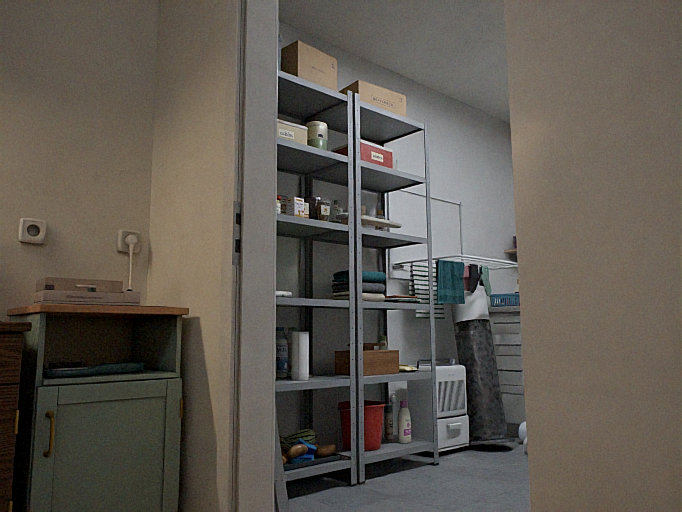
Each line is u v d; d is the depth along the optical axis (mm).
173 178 2011
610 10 759
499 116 4652
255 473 1584
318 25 3264
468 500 2414
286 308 3023
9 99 1860
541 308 816
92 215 1997
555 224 806
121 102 2114
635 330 699
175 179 1998
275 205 1741
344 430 2914
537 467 802
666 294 671
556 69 824
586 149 774
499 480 2739
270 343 1666
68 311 1525
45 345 1828
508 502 2381
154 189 2130
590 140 770
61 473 1486
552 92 827
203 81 1900
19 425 1564
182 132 1989
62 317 1872
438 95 4164
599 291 743
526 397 826
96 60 2068
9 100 1859
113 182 2060
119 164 2083
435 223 3970
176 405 1711
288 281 3051
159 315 1805
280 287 3011
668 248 673
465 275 3777
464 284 3759
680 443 647
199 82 1923
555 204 809
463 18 3204
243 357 1600
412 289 3579
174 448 1692
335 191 3359
